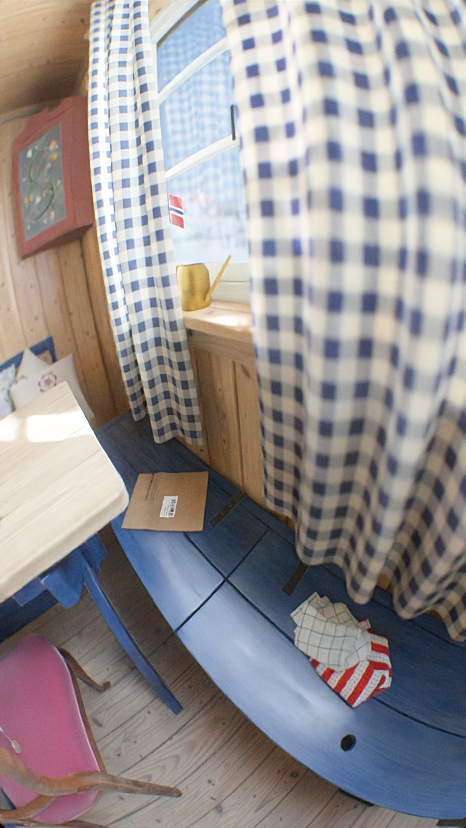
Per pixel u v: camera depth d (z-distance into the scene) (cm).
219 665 42.5
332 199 21.6
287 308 35.7
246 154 28.7
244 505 77.3
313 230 25.1
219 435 83.8
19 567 28.8
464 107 9.1
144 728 52.8
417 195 15.0
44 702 26.5
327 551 42.6
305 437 36.6
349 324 26.9
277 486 51.4
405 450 23.8
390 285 23.8
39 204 91.5
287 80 20.8
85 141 85.5
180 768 42.2
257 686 38.3
